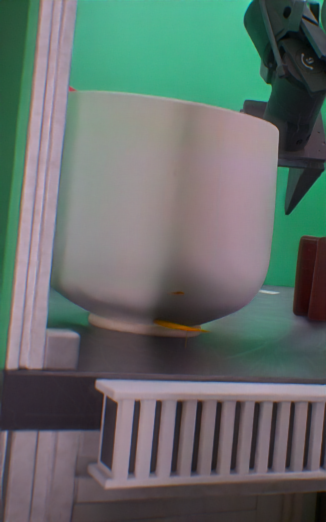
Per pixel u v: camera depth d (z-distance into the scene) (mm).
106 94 607
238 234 629
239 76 1732
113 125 603
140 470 436
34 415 437
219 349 617
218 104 1709
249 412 469
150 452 440
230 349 625
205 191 609
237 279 636
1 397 431
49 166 439
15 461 443
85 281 613
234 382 498
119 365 489
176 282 607
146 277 602
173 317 637
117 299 615
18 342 432
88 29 1565
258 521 2359
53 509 454
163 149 600
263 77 1044
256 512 2355
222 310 651
